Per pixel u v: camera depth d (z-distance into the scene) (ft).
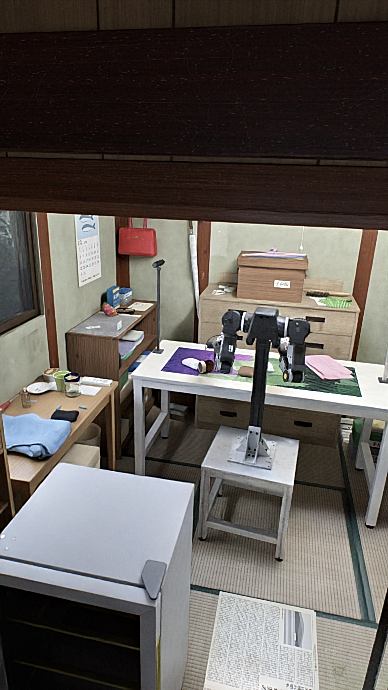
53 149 1.527
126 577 3.553
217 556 7.266
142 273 11.452
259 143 1.383
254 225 10.455
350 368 8.655
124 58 1.384
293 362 6.422
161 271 11.324
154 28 1.342
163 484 4.656
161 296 11.552
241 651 5.786
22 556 3.715
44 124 1.505
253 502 8.528
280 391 7.594
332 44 1.257
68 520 4.122
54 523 4.080
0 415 4.818
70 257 8.820
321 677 5.526
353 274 10.349
